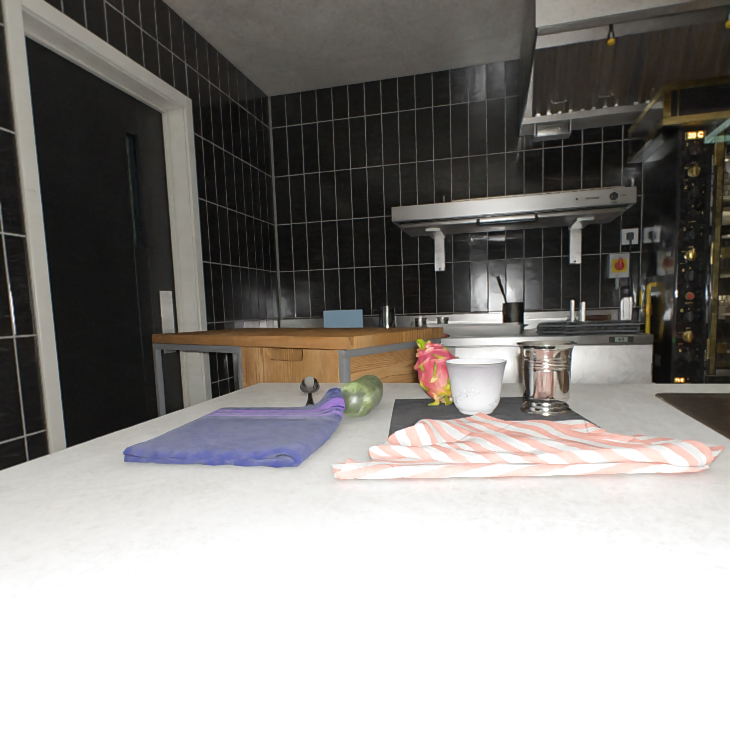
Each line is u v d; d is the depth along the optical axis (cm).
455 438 59.0
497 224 250.8
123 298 212.1
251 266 301.2
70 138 186.1
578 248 286.7
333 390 73.2
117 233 209.0
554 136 272.2
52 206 178.3
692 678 21.6
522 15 242.9
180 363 250.3
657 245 252.5
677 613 26.1
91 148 195.8
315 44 262.8
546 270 295.8
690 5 166.0
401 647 24.2
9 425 150.5
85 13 179.8
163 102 227.3
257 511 41.3
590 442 55.4
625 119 269.7
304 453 53.1
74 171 187.7
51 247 177.8
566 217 254.1
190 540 36.4
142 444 57.0
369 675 22.4
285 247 333.8
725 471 46.7
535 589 28.7
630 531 35.4
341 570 31.5
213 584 30.4
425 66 291.3
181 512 41.6
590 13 171.2
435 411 76.9
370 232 318.8
